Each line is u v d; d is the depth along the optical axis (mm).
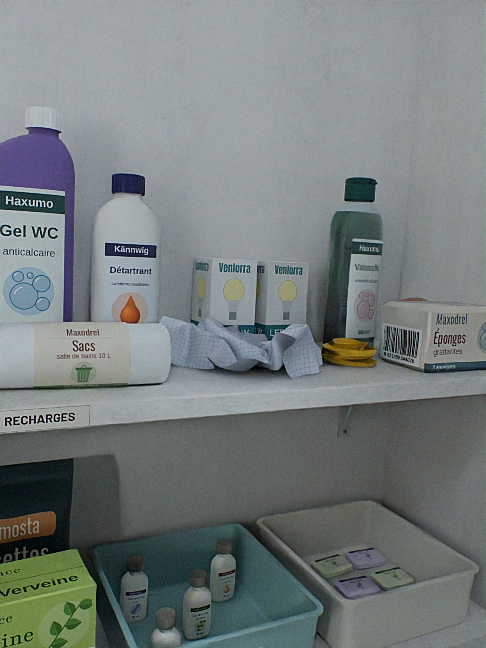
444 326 643
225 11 727
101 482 736
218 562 727
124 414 466
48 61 646
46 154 564
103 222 604
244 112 756
